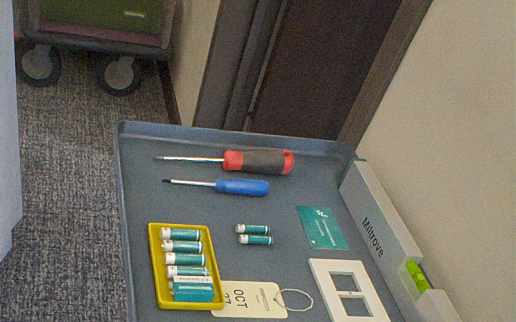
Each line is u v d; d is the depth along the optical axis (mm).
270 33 1633
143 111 2309
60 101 2234
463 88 638
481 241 604
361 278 648
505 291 571
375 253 681
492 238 589
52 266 1624
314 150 823
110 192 1910
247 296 600
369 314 618
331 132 1873
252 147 803
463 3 646
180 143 778
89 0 1971
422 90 709
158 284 570
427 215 693
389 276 652
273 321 583
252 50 1651
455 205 645
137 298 567
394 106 767
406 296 620
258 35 1618
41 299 1532
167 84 2343
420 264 657
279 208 721
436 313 571
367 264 677
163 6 2040
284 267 644
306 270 648
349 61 1680
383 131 791
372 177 718
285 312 594
